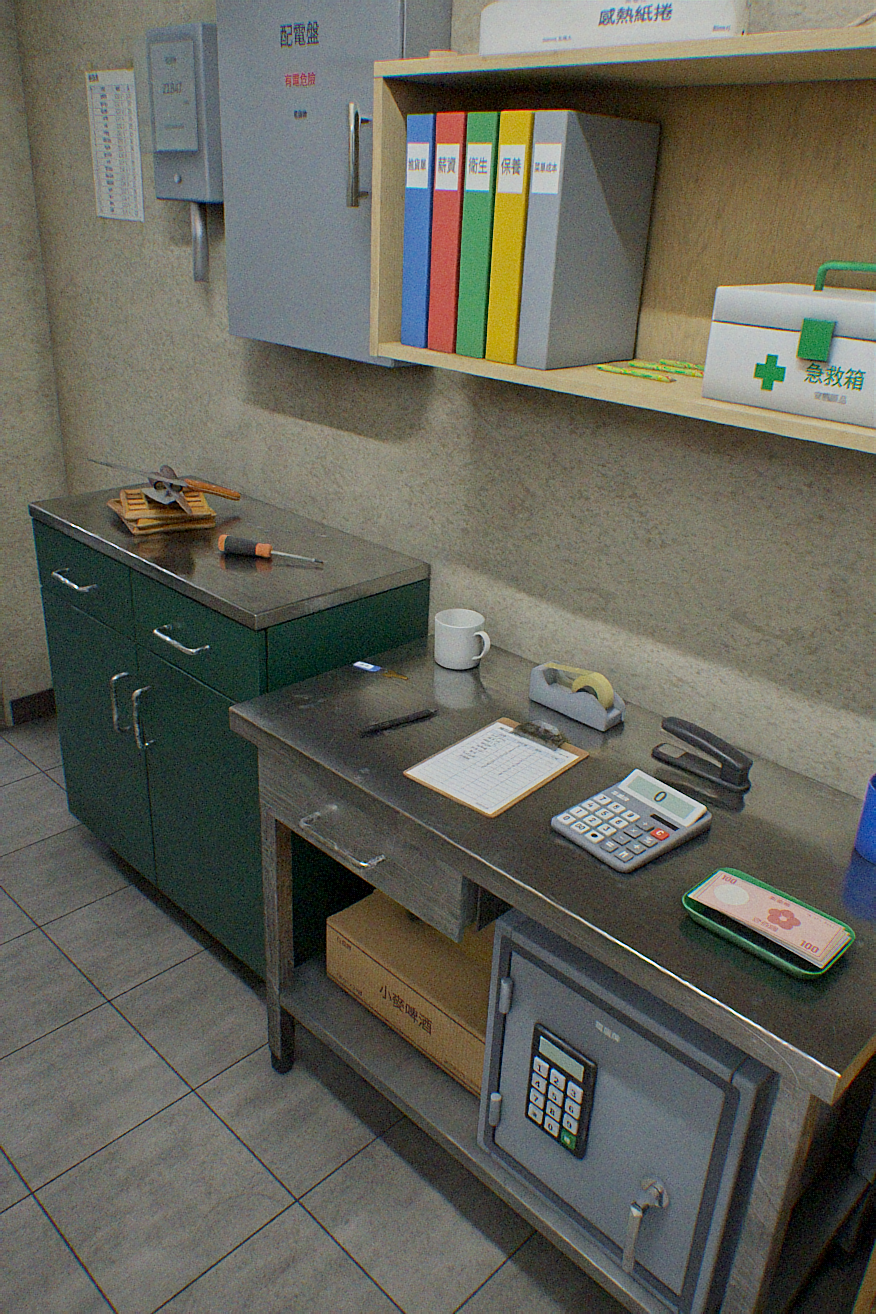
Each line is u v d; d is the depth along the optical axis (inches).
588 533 63.30
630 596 62.31
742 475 54.87
